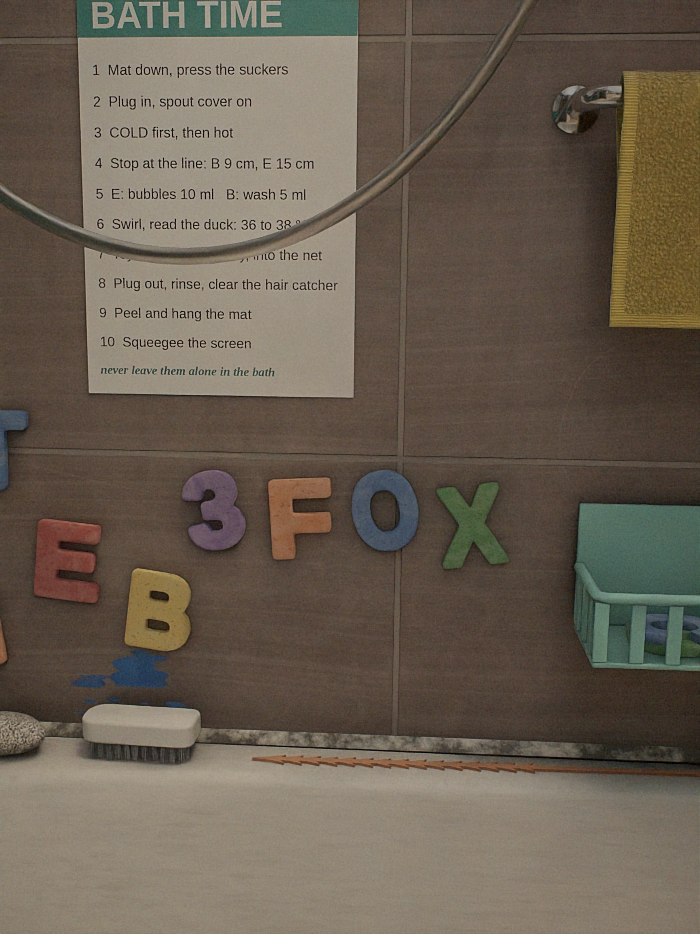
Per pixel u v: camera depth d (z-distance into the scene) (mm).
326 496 791
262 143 756
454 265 763
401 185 756
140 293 781
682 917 763
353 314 772
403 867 773
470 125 745
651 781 773
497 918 773
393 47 740
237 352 783
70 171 771
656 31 726
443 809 767
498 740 821
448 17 734
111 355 791
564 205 750
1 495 817
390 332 774
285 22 741
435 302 768
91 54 754
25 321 793
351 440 790
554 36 732
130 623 819
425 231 760
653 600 691
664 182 673
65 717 846
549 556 794
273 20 741
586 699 811
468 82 653
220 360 785
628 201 676
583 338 765
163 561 817
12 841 772
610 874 763
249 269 772
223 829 776
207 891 782
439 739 824
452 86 742
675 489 779
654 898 763
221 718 836
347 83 745
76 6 751
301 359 781
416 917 777
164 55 751
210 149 760
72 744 826
